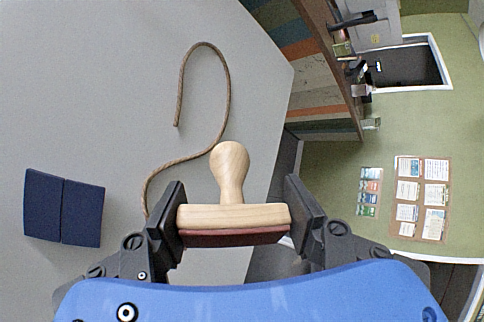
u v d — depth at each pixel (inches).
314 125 70.76
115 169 9.72
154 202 11.84
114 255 2.00
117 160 9.83
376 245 2.18
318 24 27.13
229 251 17.64
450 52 44.30
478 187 30.46
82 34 6.79
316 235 2.58
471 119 36.57
